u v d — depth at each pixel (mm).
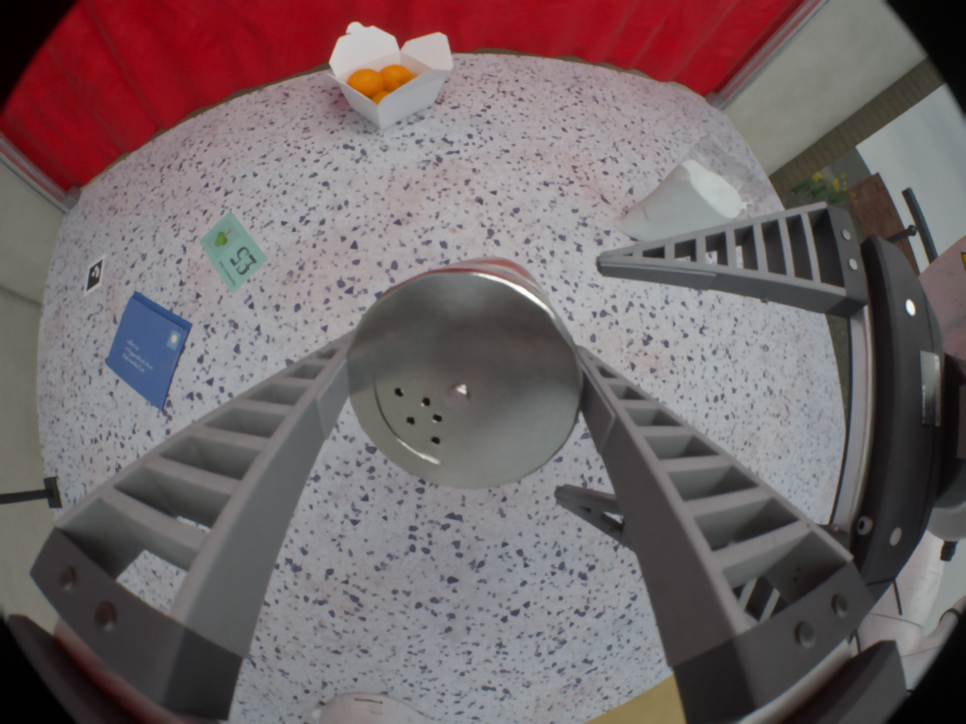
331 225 363
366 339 77
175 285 313
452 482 90
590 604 339
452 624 310
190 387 301
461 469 88
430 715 274
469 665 301
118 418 266
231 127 360
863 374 56
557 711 299
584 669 319
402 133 403
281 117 377
